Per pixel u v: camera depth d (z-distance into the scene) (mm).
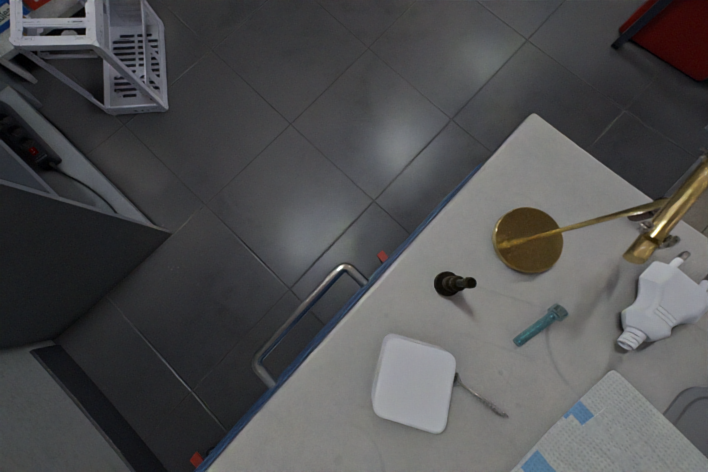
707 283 191
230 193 1108
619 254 202
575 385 189
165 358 1011
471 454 182
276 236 1080
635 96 1163
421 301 197
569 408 186
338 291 1045
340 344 193
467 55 1200
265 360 1008
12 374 866
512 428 184
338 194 1106
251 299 1042
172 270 1061
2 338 864
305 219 1090
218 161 1130
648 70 1180
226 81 1186
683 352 192
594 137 1138
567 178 211
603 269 200
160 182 1116
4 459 726
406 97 1172
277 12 1237
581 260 201
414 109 1163
